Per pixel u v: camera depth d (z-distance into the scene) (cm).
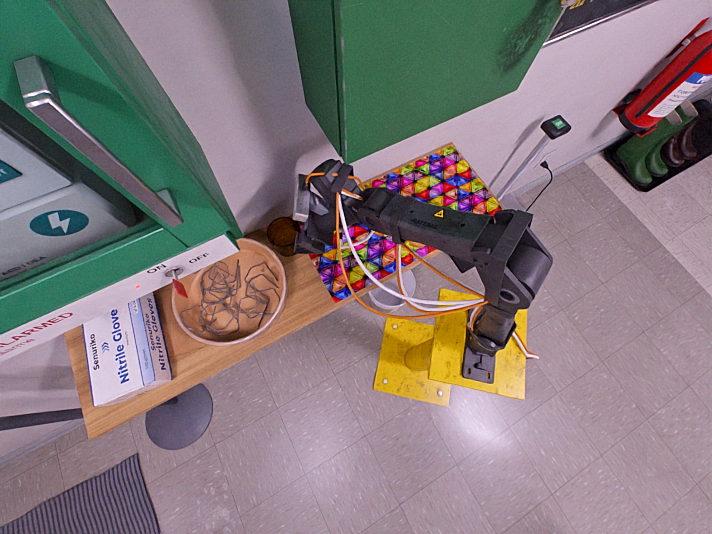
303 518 133.9
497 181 151.7
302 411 148.2
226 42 40.7
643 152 190.2
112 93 20.4
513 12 40.7
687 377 159.4
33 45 16.7
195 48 39.5
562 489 140.7
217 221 36.9
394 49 36.1
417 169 89.7
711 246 186.1
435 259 177.3
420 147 87.9
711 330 168.3
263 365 154.7
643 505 139.6
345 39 32.0
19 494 133.5
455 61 43.0
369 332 162.0
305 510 134.9
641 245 184.8
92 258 32.0
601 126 161.6
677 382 158.4
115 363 63.0
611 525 136.6
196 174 32.7
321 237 65.7
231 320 72.2
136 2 33.1
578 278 176.2
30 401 99.7
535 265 42.7
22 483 134.9
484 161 121.2
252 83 47.2
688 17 103.9
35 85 16.2
